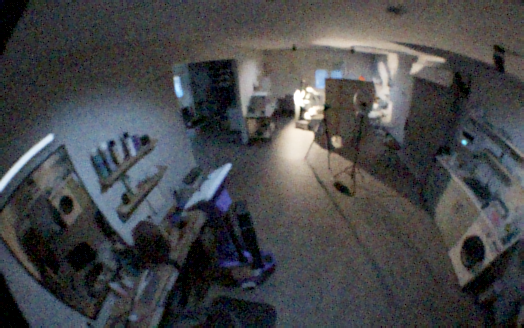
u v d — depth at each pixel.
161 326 1.141
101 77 0.781
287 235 2.315
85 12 0.226
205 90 6.063
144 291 0.906
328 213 2.589
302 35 2.476
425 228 2.033
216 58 2.597
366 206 2.619
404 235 2.032
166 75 1.533
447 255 1.535
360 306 1.375
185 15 0.842
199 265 1.863
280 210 2.716
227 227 1.109
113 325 0.560
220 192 0.970
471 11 0.239
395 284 1.483
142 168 1.341
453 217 1.615
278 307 1.493
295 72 6.333
